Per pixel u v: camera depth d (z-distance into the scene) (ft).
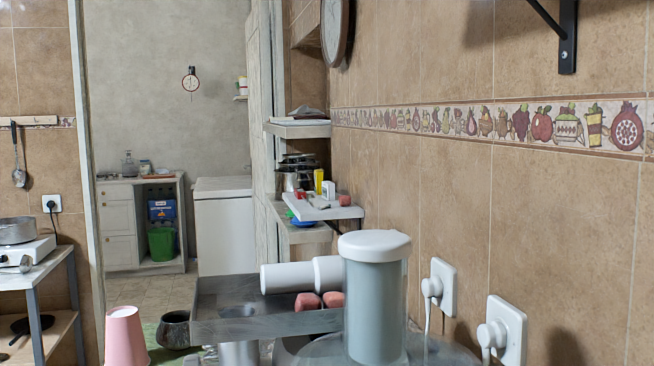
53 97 7.430
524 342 2.019
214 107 15.715
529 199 1.962
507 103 2.076
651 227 1.393
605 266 1.575
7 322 7.334
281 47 8.050
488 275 2.301
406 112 3.203
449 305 2.641
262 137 9.097
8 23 7.167
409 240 1.478
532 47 1.890
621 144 1.485
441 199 2.760
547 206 1.853
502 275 2.182
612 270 1.546
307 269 2.194
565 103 1.723
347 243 1.455
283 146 8.266
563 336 1.793
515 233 2.069
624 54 1.455
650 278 1.403
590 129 1.611
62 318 7.475
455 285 2.619
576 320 1.721
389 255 1.413
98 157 15.175
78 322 7.798
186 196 15.888
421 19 2.896
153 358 3.320
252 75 10.303
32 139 7.443
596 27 1.559
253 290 2.311
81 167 7.644
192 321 1.768
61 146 7.543
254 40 9.634
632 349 1.477
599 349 1.615
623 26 1.452
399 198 3.415
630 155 1.453
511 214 2.092
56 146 7.528
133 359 3.128
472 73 2.352
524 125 1.967
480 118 2.299
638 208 1.435
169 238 14.622
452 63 2.546
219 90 15.680
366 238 1.492
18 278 6.088
